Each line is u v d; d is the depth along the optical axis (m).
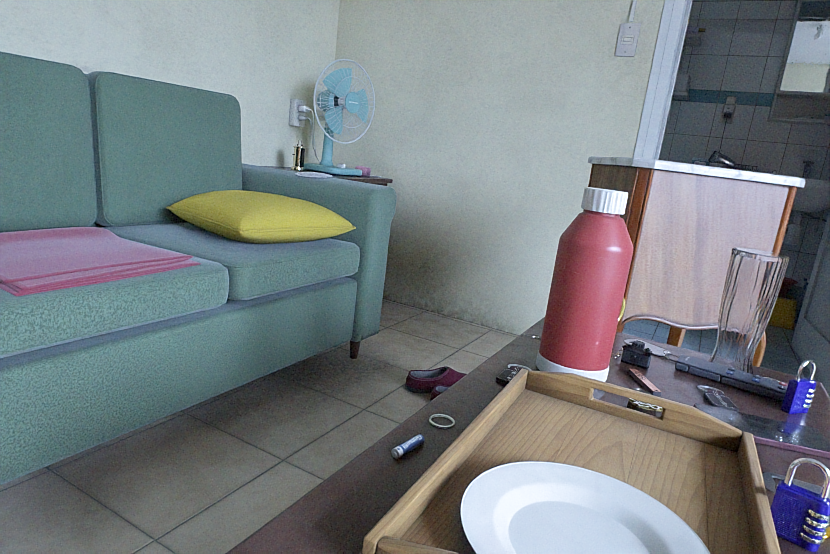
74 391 0.979
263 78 2.245
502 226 2.313
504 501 0.454
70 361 0.961
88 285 0.963
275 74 2.298
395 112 2.487
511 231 2.297
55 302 0.903
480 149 2.313
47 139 1.315
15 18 1.445
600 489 0.482
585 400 0.683
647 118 1.980
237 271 1.265
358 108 2.270
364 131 2.362
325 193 1.739
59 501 1.019
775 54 3.122
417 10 2.364
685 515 0.485
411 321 2.359
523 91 2.190
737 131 3.267
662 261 1.145
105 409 1.041
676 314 1.171
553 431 0.611
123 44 1.712
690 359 0.895
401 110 2.471
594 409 0.680
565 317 0.765
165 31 1.826
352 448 1.320
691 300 1.163
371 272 1.731
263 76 2.243
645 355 0.869
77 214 1.407
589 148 2.097
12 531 0.933
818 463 0.463
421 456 0.546
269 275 1.339
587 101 2.077
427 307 2.549
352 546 0.412
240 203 1.424
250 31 2.135
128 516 1.003
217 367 1.275
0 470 0.894
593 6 2.019
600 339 0.760
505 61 2.209
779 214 1.119
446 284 2.483
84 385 0.993
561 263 0.769
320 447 1.308
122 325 1.019
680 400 0.765
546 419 0.638
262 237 1.377
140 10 1.736
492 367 0.804
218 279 1.199
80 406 0.995
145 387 1.111
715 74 3.281
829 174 3.079
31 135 1.282
